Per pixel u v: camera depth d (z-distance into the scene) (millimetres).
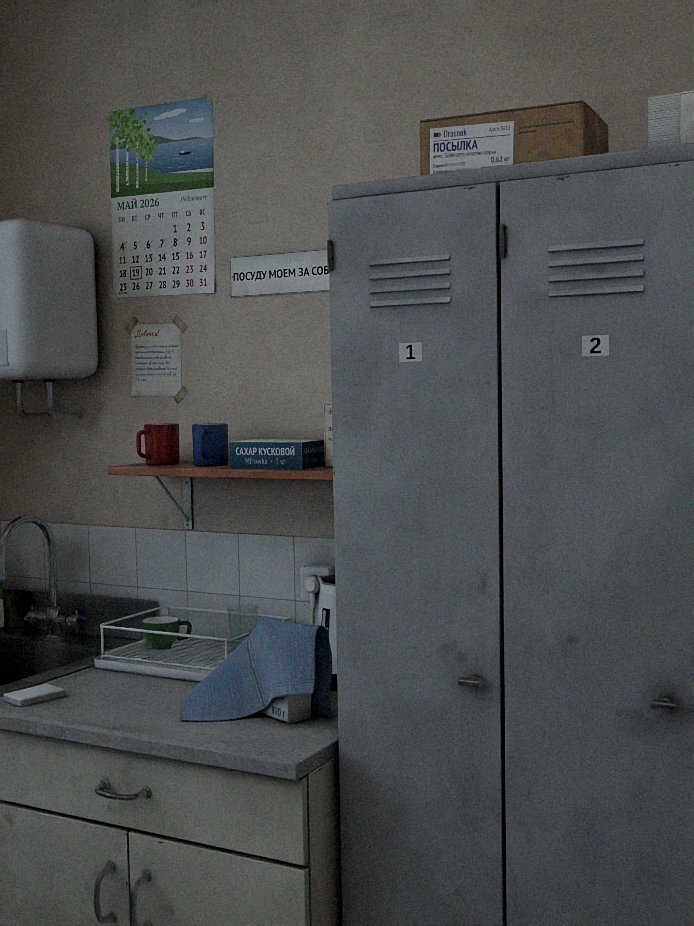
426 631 1803
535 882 1744
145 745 1947
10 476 2900
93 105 2682
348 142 2365
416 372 1778
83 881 2070
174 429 2501
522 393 1696
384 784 1860
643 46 2062
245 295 2513
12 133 2811
